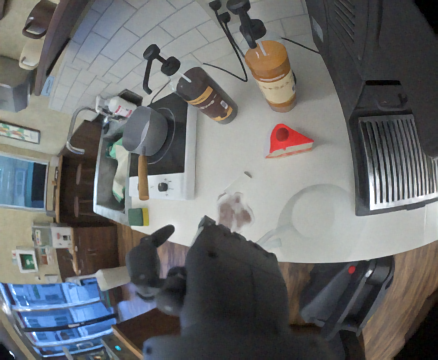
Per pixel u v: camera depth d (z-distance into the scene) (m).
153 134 0.427
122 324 0.787
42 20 0.110
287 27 0.308
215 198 0.413
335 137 0.269
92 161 2.255
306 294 0.665
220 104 0.343
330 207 0.260
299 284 0.899
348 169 0.247
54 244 1.446
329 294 0.515
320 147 0.287
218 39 0.394
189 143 0.434
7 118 0.580
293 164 0.318
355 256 0.203
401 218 0.150
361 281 0.385
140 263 0.090
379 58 0.077
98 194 0.884
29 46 0.157
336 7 0.091
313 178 0.289
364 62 0.101
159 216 0.519
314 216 0.276
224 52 0.448
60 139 1.210
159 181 0.466
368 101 0.162
